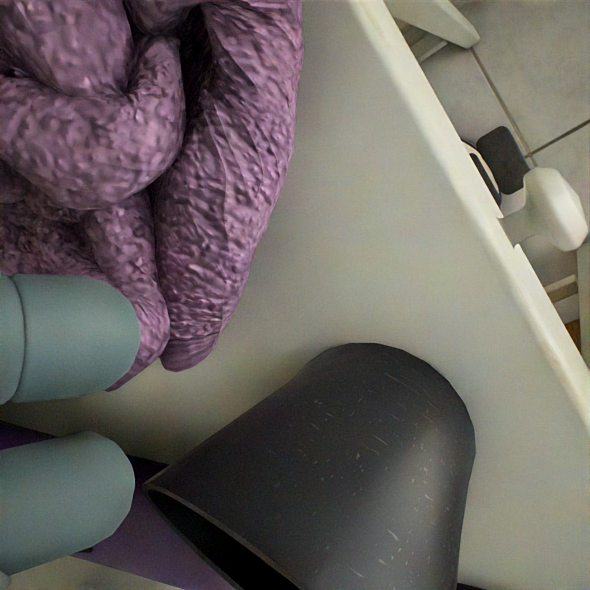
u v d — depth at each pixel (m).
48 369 0.100
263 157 0.151
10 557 0.105
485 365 0.166
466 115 0.887
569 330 0.883
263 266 0.186
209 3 0.136
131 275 0.167
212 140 0.149
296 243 0.179
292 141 0.156
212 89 0.148
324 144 0.166
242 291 0.177
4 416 0.264
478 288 0.161
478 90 0.870
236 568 0.136
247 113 0.145
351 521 0.131
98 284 0.111
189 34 0.159
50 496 0.110
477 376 0.168
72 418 0.246
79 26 0.135
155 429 0.228
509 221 0.223
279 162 0.155
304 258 0.180
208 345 0.184
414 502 0.138
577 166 0.847
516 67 0.841
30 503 0.107
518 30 0.827
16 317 0.096
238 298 0.174
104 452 0.121
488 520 0.181
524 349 0.161
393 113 0.156
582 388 0.161
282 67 0.145
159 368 0.218
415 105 0.154
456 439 0.157
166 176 0.160
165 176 0.161
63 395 0.107
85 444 0.120
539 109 0.846
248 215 0.157
